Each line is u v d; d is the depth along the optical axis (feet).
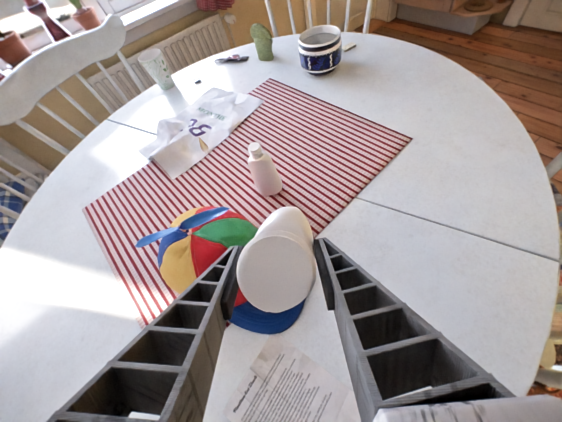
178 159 2.118
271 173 1.627
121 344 1.416
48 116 4.195
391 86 2.248
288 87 2.520
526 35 6.276
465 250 1.363
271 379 1.197
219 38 4.939
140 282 1.604
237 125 2.305
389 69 2.394
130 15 4.096
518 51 5.992
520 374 1.051
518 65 5.722
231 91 2.685
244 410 1.150
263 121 2.294
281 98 2.437
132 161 2.323
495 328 1.151
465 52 6.341
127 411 0.173
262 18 5.443
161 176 2.127
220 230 1.256
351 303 0.216
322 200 1.700
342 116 2.133
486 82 5.603
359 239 1.507
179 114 2.558
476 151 1.703
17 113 2.669
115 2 4.044
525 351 1.088
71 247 1.880
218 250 1.201
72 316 1.566
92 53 3.102
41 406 1.314
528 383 1.032
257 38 2.745
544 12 6.023
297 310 1.323
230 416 1.147
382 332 0.192
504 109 1.863
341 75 2.482
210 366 0.190
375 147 1.876
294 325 1.310
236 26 5.208
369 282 0.228
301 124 2.174
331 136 2.026
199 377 0.169
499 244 1.349
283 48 3.008
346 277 0.246
